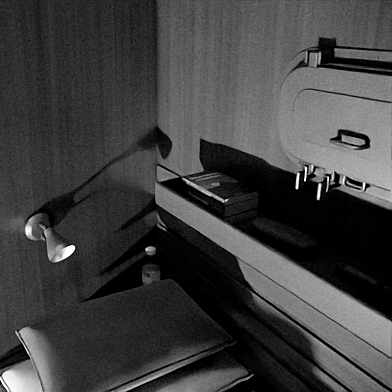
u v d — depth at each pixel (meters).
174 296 1.278
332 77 0.858
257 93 1.091
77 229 1.402
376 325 0.693
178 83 1.374
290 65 0.981
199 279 1.453
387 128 0.778
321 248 0.958
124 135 1.441
